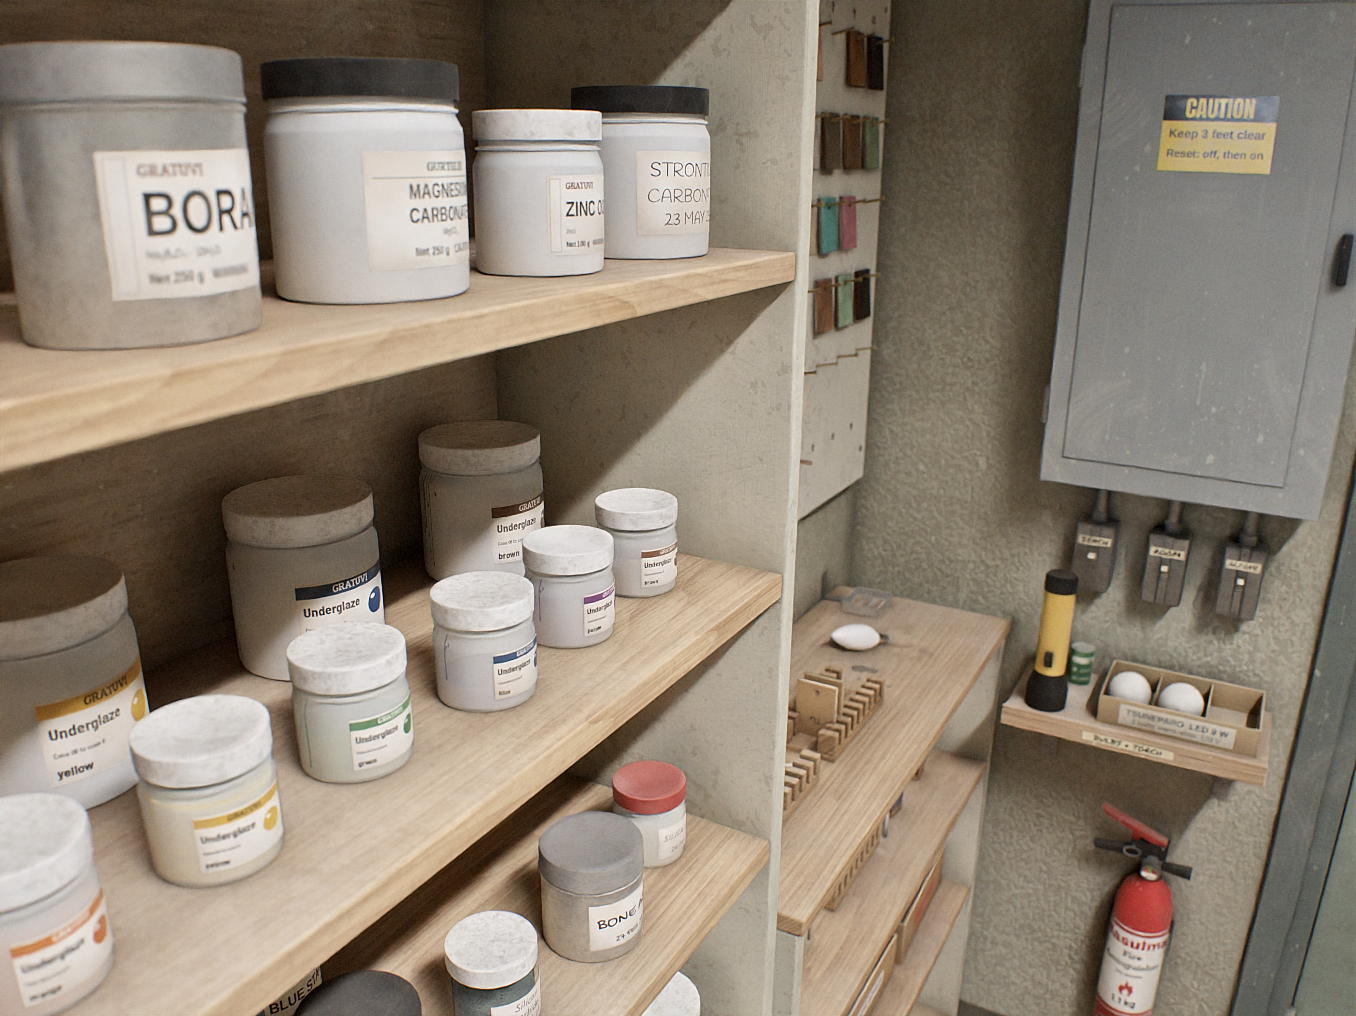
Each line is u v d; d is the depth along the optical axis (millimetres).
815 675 1314
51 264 371
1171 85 1309
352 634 571
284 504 649
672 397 842
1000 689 1758
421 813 529
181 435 664
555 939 775
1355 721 1494
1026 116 1503
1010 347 1603
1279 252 1300
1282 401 1343
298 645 557
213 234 389
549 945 784
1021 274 1566
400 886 493
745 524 840
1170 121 1321
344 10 716
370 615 675
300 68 459
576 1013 723
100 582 530
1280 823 1575
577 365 878
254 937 442
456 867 872
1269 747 1568
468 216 859
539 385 902
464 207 518
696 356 821
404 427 837
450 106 501
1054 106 1481
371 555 671
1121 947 1673
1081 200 1401
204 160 381
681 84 767
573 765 1002
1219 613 1510
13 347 387
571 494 917
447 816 527
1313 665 1507
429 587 803
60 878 389
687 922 812
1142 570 1594
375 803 537
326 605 648
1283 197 1282
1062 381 1476
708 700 904
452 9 803
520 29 819
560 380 890
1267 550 1473
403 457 841
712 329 808
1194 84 1296
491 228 594
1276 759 1567
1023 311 1579
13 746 500
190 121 373
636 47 776
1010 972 1892
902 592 1799
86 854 404
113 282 373
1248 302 1333
